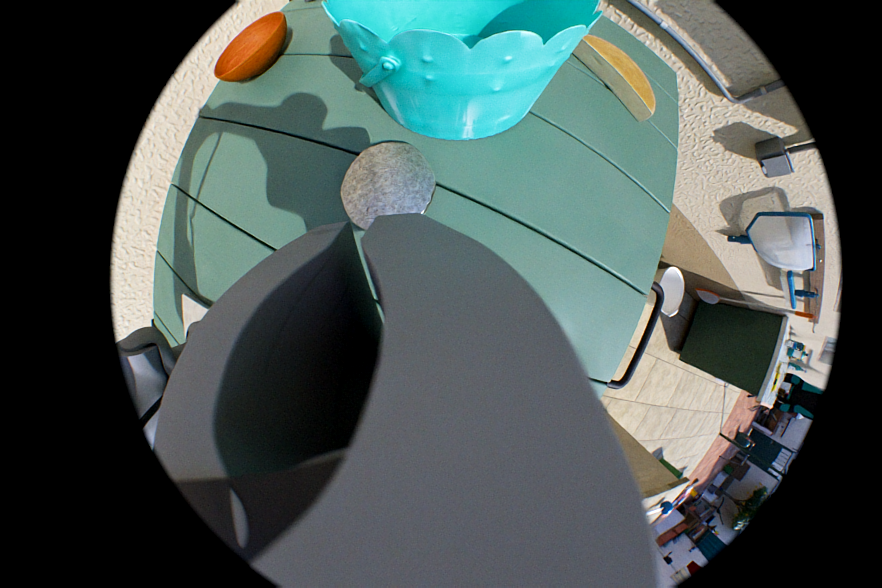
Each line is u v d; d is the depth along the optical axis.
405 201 0.172
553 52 0.083
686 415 1.552
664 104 0.209
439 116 0.138
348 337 0.059
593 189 0.203
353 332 0.062
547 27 0.121
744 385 0.676
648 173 0.211
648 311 1.292
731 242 0.553
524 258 0.200
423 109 0.130
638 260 0.217
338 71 0.156
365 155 0.164
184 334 0.148
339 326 0.054
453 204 0.188
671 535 1.506
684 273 1.099
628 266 0.216
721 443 2.049
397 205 0.172
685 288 1.302
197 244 0.146
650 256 0.219
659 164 0.213
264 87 0.140
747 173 0.282
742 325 0.843
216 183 0.145
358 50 0.076
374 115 0.170
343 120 0.166
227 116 0.134
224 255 0.157
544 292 0.205
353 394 0.061
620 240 0.212
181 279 0.145
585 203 0.203
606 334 0.219
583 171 0.200
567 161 0.197
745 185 0.316
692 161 0.410
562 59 0.098
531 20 0.125
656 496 0.464
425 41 0.064
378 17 0.103
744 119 0.182
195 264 0.148
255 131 0.148
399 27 0.130
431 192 0.174
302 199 0.168
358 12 0.083
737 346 0.834
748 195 0.331
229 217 0.154
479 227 0.192
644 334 0.241
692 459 1.814
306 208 0.170
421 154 0.170
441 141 0.181
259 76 0.134
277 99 0.147
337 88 0.159
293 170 0.163
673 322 1.346
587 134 0.197
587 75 0.191
